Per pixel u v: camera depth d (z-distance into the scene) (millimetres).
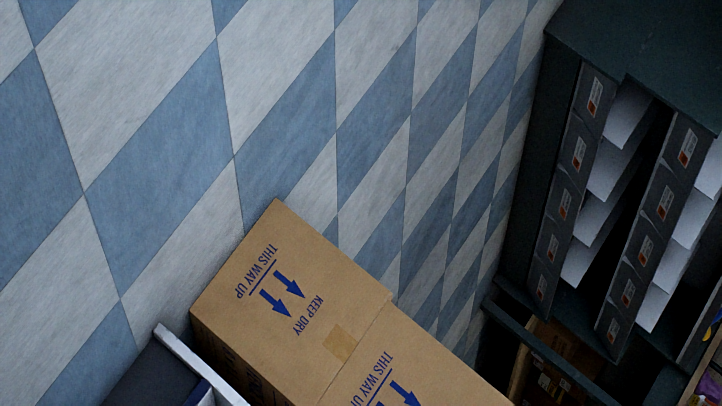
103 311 1886
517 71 3509
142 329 2050
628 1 3588
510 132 3817
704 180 3670
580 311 4762
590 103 3672
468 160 3507
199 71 1781
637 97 3805
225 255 2217
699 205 3967
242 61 1891
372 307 2192
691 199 3977
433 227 3527
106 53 1536
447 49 2806
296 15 1985
